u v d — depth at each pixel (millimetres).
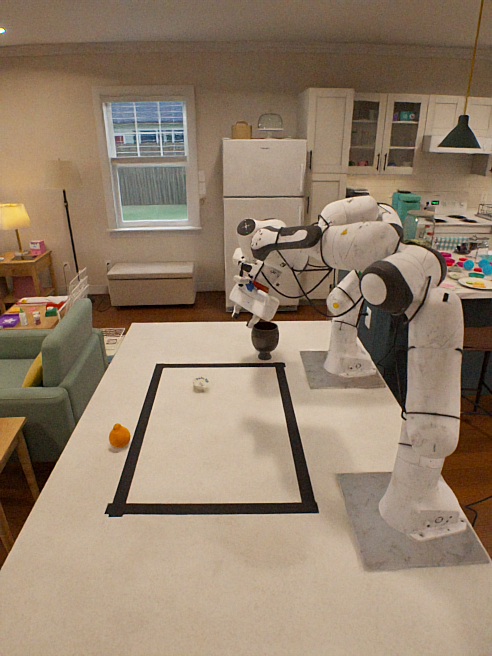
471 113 4044
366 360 1737
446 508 1014
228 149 3618
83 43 3810
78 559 983
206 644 811
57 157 4296
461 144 2295
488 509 2035
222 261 4887
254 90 4129
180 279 4341
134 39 3757
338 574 949
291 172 3730
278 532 1057
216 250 4827
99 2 2694
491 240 4311
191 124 4221
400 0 2663
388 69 4100
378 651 794
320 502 1146
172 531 1060
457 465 2325
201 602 891
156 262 4647
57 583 925
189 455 1322
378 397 1613
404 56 4054
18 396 1937
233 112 4208
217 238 4766
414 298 830
